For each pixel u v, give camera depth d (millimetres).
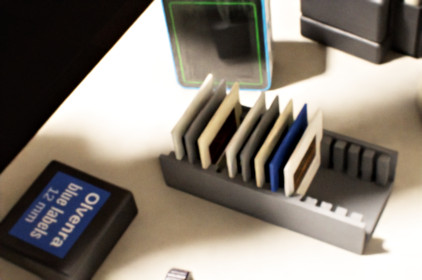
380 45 530
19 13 1855
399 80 532
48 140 532
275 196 445
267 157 447
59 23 1816
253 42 504
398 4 518
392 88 528
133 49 581
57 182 476
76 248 444
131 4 1832
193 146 462
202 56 520
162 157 472
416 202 468
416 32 526
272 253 456
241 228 469
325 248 454
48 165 486
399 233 455
